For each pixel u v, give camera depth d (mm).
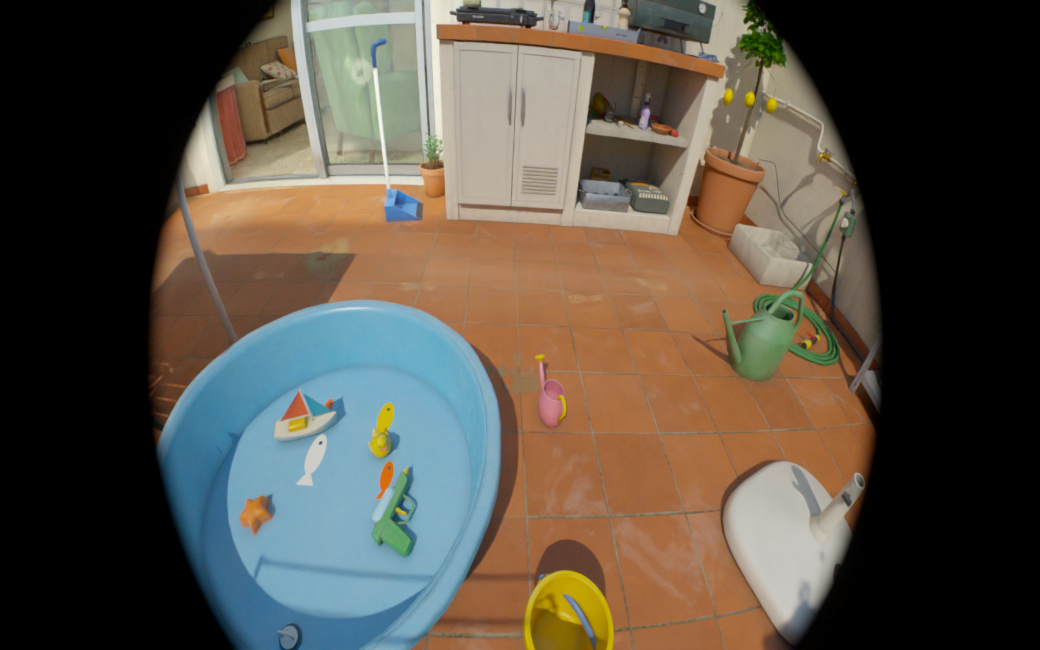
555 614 729
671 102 2060
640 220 2126
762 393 1247
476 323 1415
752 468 1016
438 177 2228
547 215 2096
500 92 1683
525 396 1164
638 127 1976
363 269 1642
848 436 1113
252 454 916
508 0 1840
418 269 1670
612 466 1003
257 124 3137
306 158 2887
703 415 1157
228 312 1361
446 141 1827
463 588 759
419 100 2289
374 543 797
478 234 1971
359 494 877
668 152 2128
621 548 842
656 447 1057
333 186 2399
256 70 3559
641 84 2077
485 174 1920
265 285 1510
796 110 1793
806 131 1760
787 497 843
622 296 1629
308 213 2066
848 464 1024
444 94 1692
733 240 2069
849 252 1519
